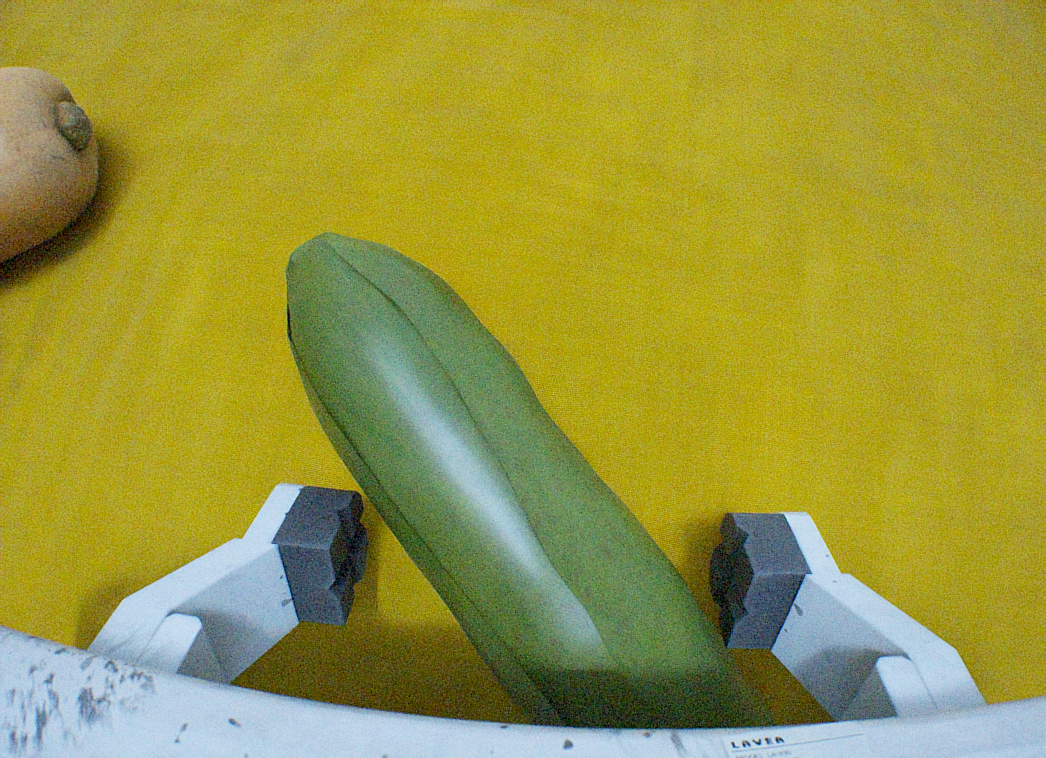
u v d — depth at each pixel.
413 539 0.087
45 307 0.137
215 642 0.077
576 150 0.143
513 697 0.086
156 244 0.140
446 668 0.112
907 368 0.126
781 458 0.121
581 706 0.079
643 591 0.084
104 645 0.062
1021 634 0.108
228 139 0.148
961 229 0.135
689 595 0.088
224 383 0.129
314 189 0.142
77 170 0.124
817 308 0.130
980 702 0.055
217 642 0.077
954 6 0.160
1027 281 0.131
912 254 0.133
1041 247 0.134
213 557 0.079
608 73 0.150
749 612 0.084
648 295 0.132
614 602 0.082
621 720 0.078
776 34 0.154
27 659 0.051
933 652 0.063
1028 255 0.133
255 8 0.163
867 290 0.131
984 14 0.160
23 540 0.120
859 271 0.132
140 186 0.145
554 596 0.081
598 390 0.126
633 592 0.083
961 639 0.109
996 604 0.110
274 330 0.132
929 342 0.127
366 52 0.154
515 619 0.082
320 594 0.089
